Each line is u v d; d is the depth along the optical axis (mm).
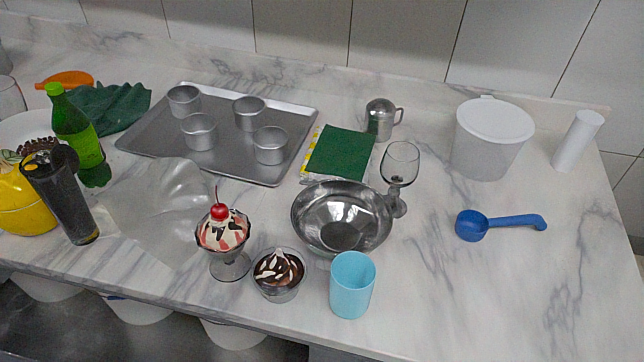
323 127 1012
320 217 829
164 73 1214
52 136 970
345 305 652
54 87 729
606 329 703
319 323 690
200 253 779
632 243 1245
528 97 1040
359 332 681
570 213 882
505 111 917
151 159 952
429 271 768
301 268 698
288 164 933
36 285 1356
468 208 882
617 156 1122
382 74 1097
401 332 684
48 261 758
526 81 1044
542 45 979
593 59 974
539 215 817
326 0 1029
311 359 789
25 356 1318
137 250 780
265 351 1346
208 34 1173
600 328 703
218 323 1140
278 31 1114
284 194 892
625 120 1052
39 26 1261
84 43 1261
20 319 1401
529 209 886
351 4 1021
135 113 1053
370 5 1011
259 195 888
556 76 1019
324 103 1137
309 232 797
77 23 1233
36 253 769
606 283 765
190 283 734
